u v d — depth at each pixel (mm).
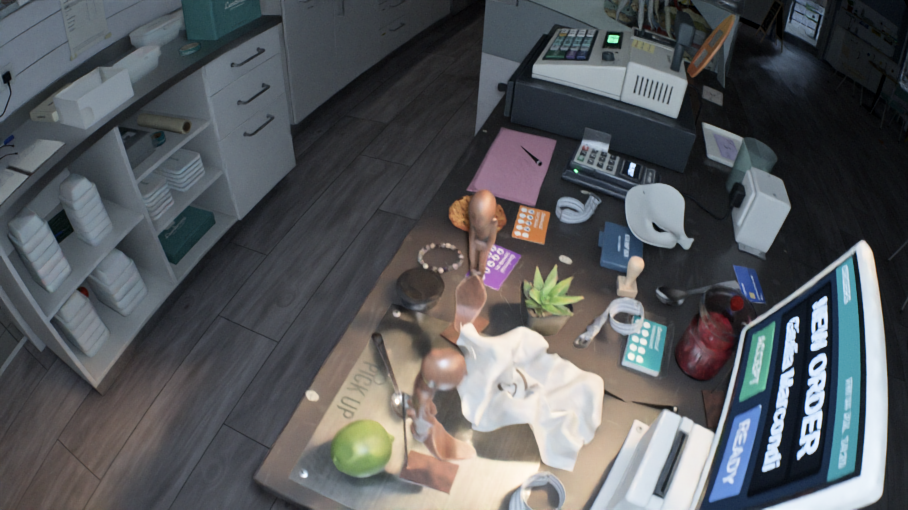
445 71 3398
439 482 522
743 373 387
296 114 2546
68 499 1202
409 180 2441
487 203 496
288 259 2043
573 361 646
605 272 762
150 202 1573
